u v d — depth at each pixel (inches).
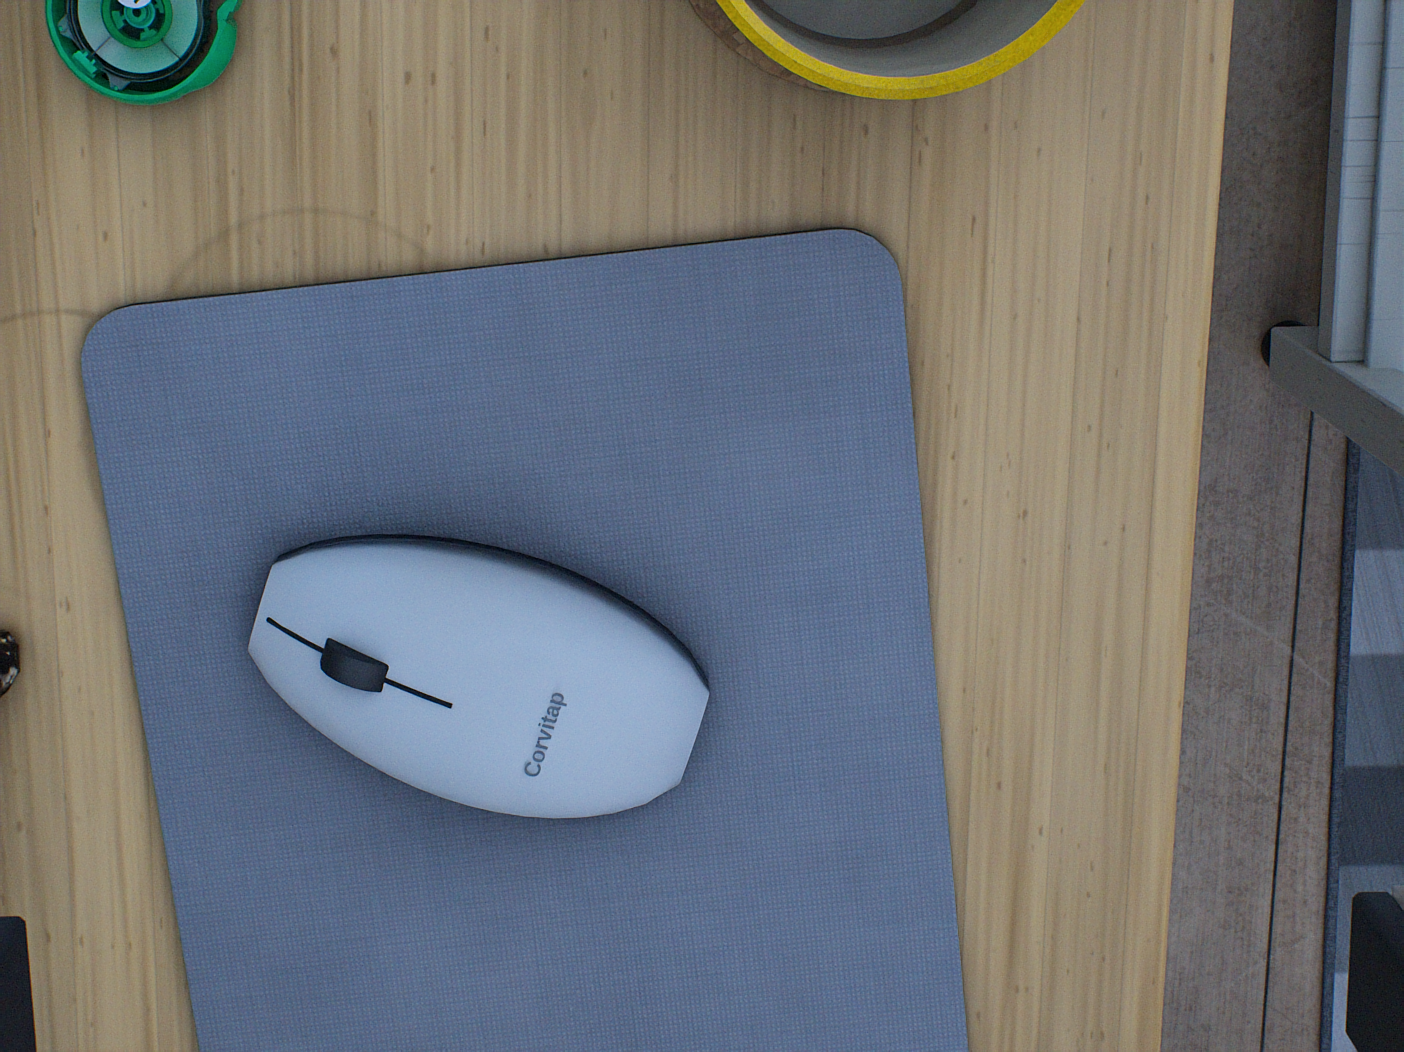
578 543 21.42
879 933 22.39
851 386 21.07
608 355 20.99
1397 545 51.56
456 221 20.84
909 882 22.26
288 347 20.95
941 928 22.38
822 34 20.00
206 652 21.66
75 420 21.27
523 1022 22.60
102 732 22.01
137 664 21.68
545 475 21.26
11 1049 4.39
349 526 21.37
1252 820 53.39
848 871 22.23
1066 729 22.06
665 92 20.57
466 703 20.28
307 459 21.21
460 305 20.87
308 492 21.29
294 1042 22.64
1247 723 52.81
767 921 22.36
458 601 20.37
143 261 20.91
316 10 20.38
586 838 22.14
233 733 21.85
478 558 20.85
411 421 21.13
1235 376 50.84
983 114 20.63
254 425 21.13
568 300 20.86
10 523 21.50
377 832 22.11
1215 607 52.13
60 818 22.22
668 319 20.91
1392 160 43.63
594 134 20.66
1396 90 43.32
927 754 21.95
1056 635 21.83
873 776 22.00
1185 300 21.05
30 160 20.69
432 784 20.75
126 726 22.00
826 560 21.47
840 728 21.88
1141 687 21.96
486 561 20.82
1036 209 20.84
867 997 22.56
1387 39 43.15
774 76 20.54
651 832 22.12
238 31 20.42
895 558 21.47
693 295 20.86
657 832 22.12
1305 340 47.77
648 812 22.07
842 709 21.83
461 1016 22.58
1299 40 49.08
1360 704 52.47
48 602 21.69
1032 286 21.01
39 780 22.12
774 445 21.20
